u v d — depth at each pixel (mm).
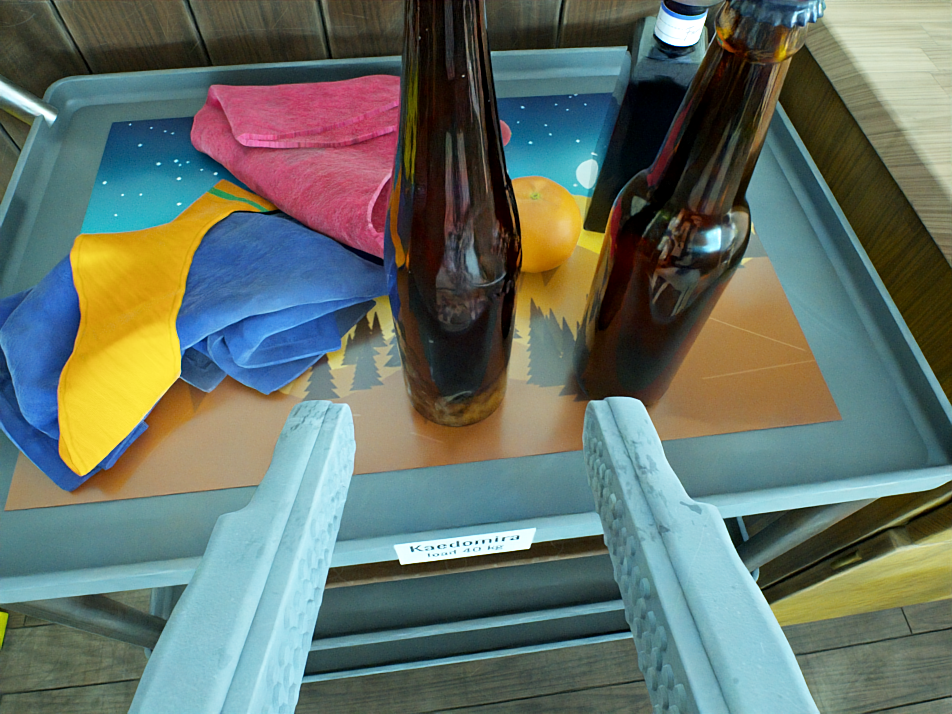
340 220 382
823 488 327
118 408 331
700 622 78
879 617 1060
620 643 1027
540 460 352
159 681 70
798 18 178
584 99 519
